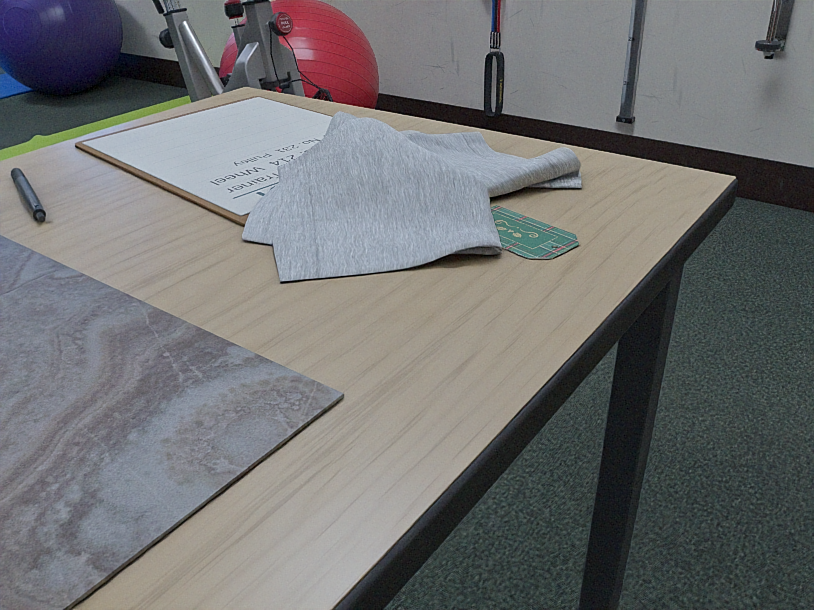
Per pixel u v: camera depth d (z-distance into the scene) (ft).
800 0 7.044
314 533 0.938
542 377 1.214
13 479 1.023
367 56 8.820
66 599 0.846
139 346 1.313
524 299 1.437
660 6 7.863
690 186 1.924
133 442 1.087
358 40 8.728
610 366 5.476
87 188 2.042
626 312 1.436
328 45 8.389
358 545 0.919
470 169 1.893
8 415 1.149
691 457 4.599
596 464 4.575
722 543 3.998
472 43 9.443
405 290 1.482
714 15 7.576
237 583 0.873
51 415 1.147
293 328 1.369
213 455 1.058
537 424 1.198
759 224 7.575
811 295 6.289
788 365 5.413
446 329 1.351
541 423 1.213
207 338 1.330
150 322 1.385
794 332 5.796
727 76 7.756
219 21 12.087
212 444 1.078
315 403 1.157
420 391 1.191
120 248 1.694
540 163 1.897
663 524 4.133
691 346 5.671
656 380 2.227
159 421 1.128
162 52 13.333
